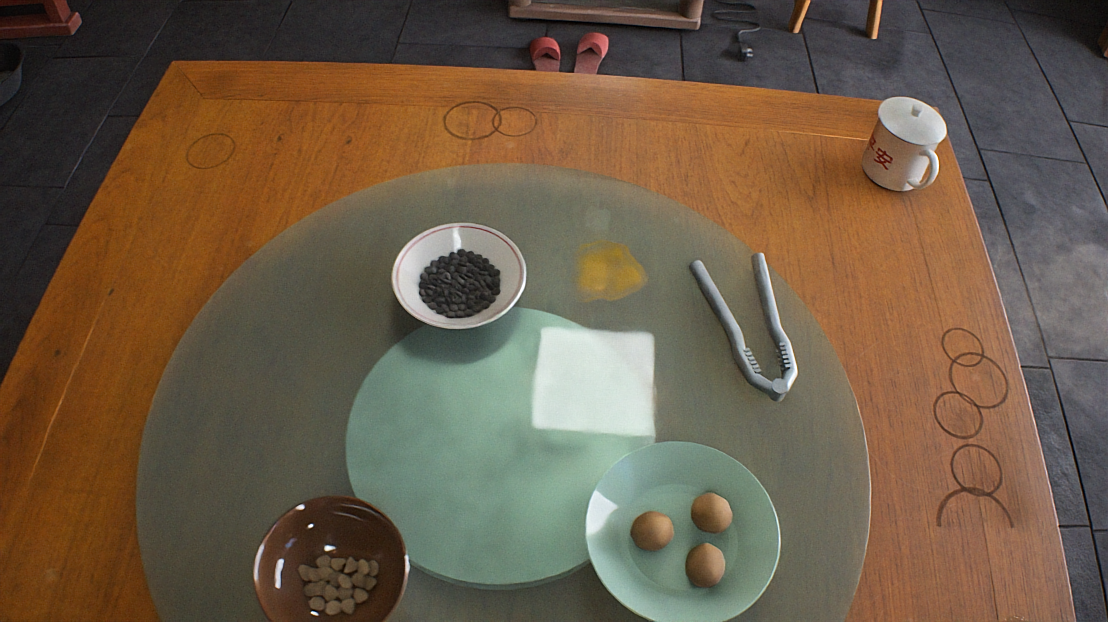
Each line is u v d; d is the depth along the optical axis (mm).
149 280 912
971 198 2053
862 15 2559
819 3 2594
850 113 1084
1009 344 852
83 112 2286
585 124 1065
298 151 1038
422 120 1071
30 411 804
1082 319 1810
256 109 1091
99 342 859
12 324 1814
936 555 710
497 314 816
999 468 761
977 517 731
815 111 1085
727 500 711
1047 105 2307
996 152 2165
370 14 2542
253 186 1001
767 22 2517
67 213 2034
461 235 887
